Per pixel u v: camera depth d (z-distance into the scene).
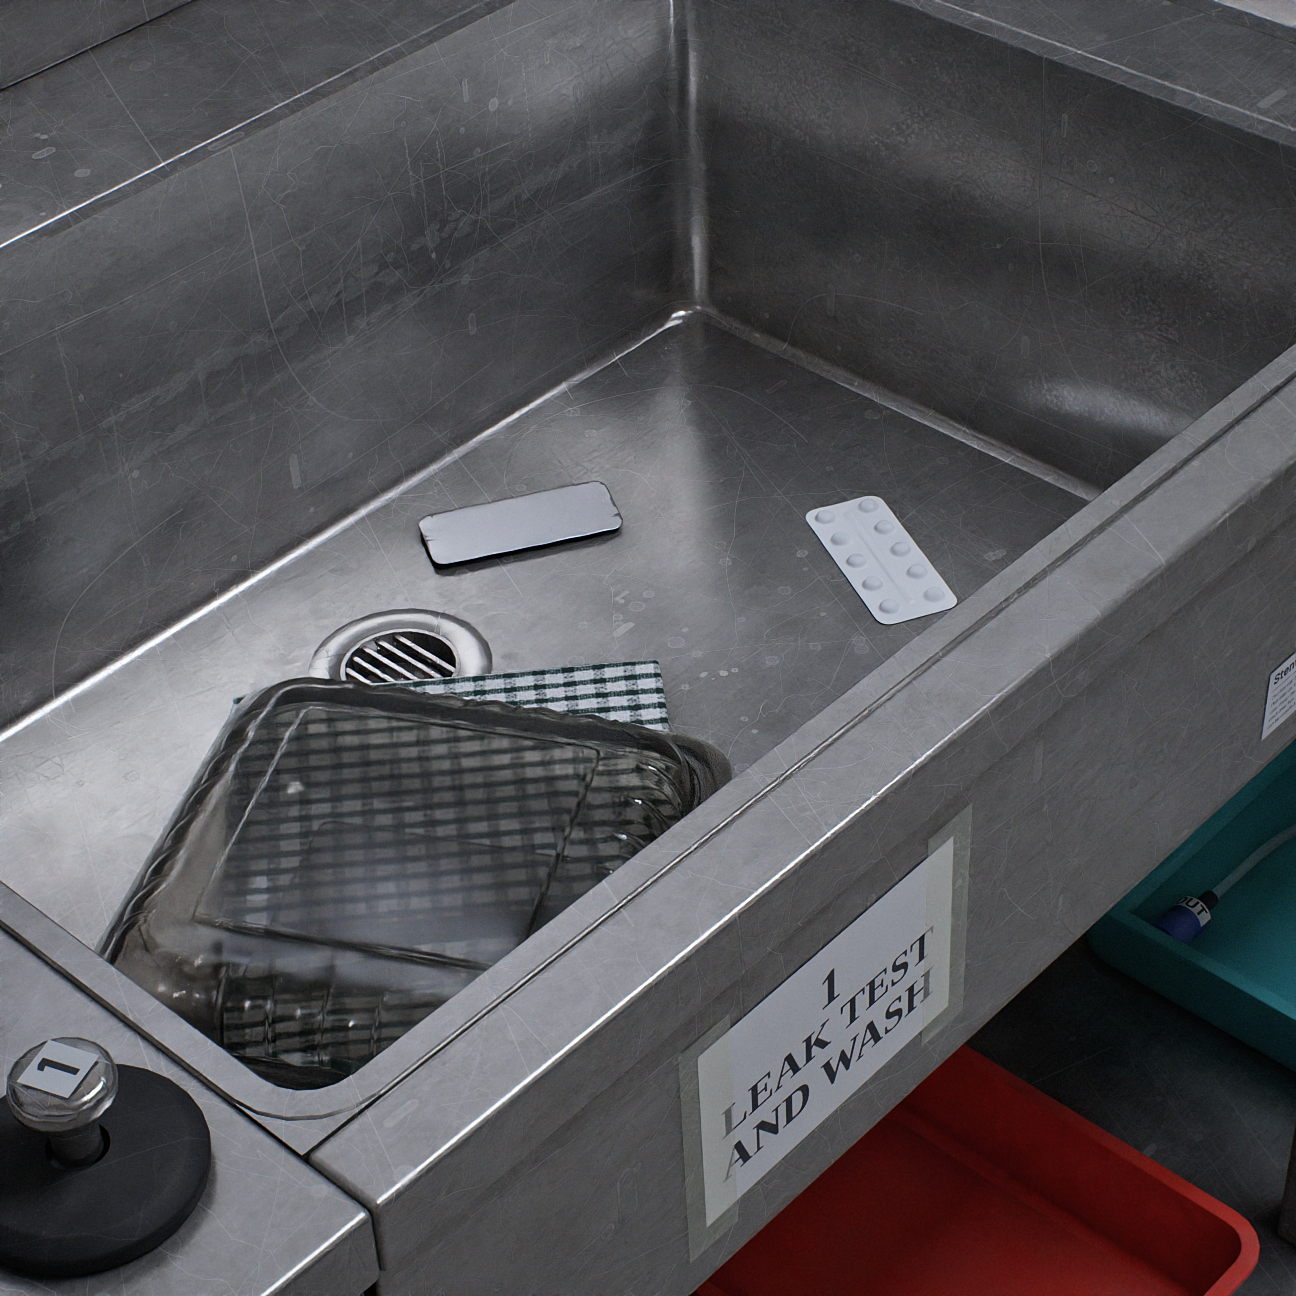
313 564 1.344
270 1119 0.785
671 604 1.310
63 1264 0.739
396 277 1.330
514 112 1.346
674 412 1.433
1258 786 1.906
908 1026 0.975
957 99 1.304
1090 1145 1.593
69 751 1.244
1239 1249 1.529
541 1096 0.799
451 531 1.353
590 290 1.444
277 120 1.235
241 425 1.292
